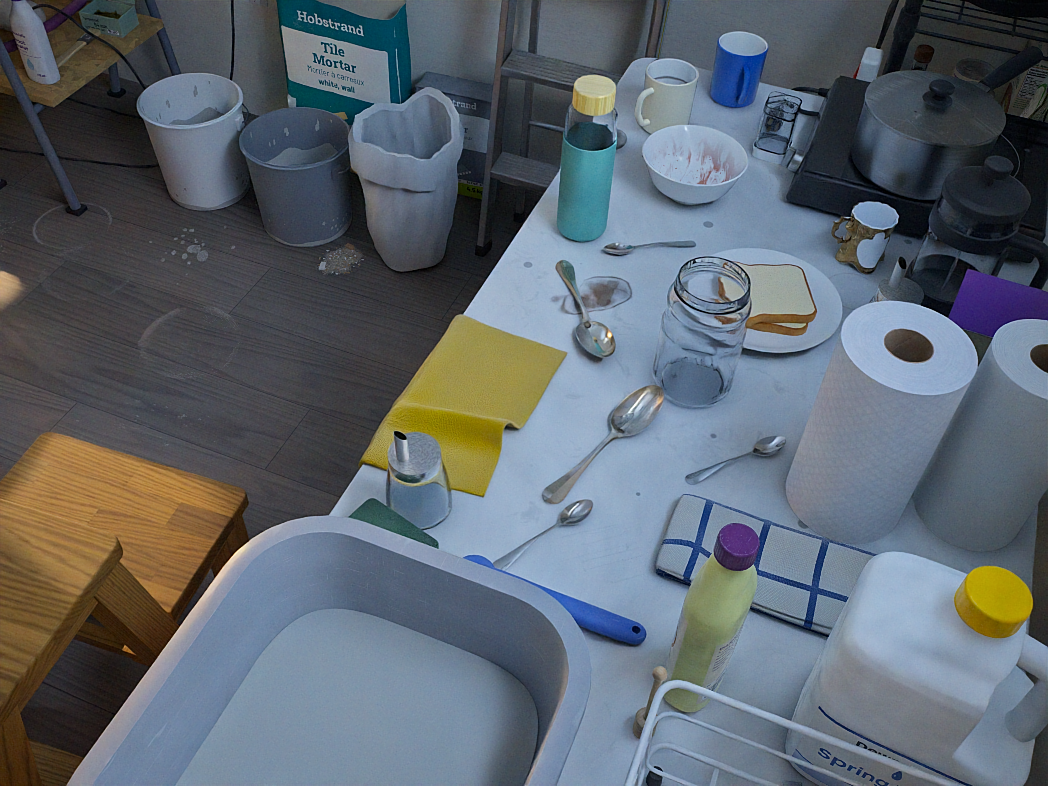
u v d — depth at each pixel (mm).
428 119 2401
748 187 1496
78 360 2224
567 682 790
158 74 2938
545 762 745
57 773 1438
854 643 756
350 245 2514
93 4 2602
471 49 2483
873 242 1337
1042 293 1151
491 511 1081
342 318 2347
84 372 2201
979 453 986
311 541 880
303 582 903
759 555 1044
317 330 2317
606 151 1286
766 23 2164
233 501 1625
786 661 975
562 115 2513
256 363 2239
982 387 961
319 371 2230
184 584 1519
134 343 2266
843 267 1379
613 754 907
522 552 1041
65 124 2831
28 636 1130
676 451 1148
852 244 1355
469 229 2586
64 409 2127
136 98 2934
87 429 2093
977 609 708
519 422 1162
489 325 1271
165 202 2612
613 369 1231
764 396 1211
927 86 1384
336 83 2541
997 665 721
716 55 1606
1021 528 1094
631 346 1260
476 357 1233
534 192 2703
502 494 1097
